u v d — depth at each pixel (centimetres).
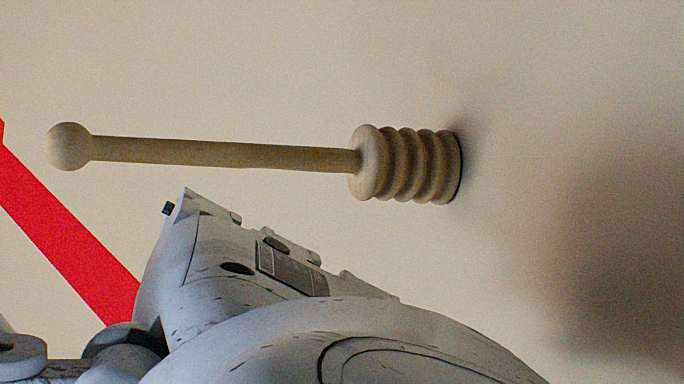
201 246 35.1
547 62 48.4
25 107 94.5
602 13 46.1
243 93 67.6
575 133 46.9
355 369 21.1
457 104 52.7
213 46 70.6
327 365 20.8
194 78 72.3
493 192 50.5
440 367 22.7
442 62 53.7
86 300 83.2
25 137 94.2
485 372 23.4
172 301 33.2
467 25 52.4
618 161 45.1
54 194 88.9
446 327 26.5
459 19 52.9
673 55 43.2
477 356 24.5
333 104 60.4
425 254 53.9
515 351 49.0
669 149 43.2
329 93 60.7
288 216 63.2
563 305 47.0
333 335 22.0
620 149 45.0
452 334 25.8
